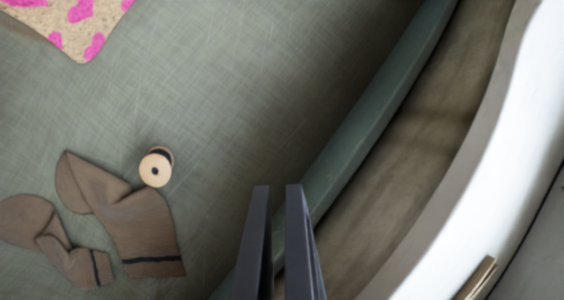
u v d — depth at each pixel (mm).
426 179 216
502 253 172
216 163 305
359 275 209
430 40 287
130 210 271
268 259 76
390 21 337
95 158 269
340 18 320
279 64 310
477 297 172
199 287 317
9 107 229
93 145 267
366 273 205
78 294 272
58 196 257
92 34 248
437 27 288
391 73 308
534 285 158
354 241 239
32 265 253
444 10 289
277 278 289
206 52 288
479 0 273
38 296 260
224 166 308
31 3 221
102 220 272
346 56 328
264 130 314
